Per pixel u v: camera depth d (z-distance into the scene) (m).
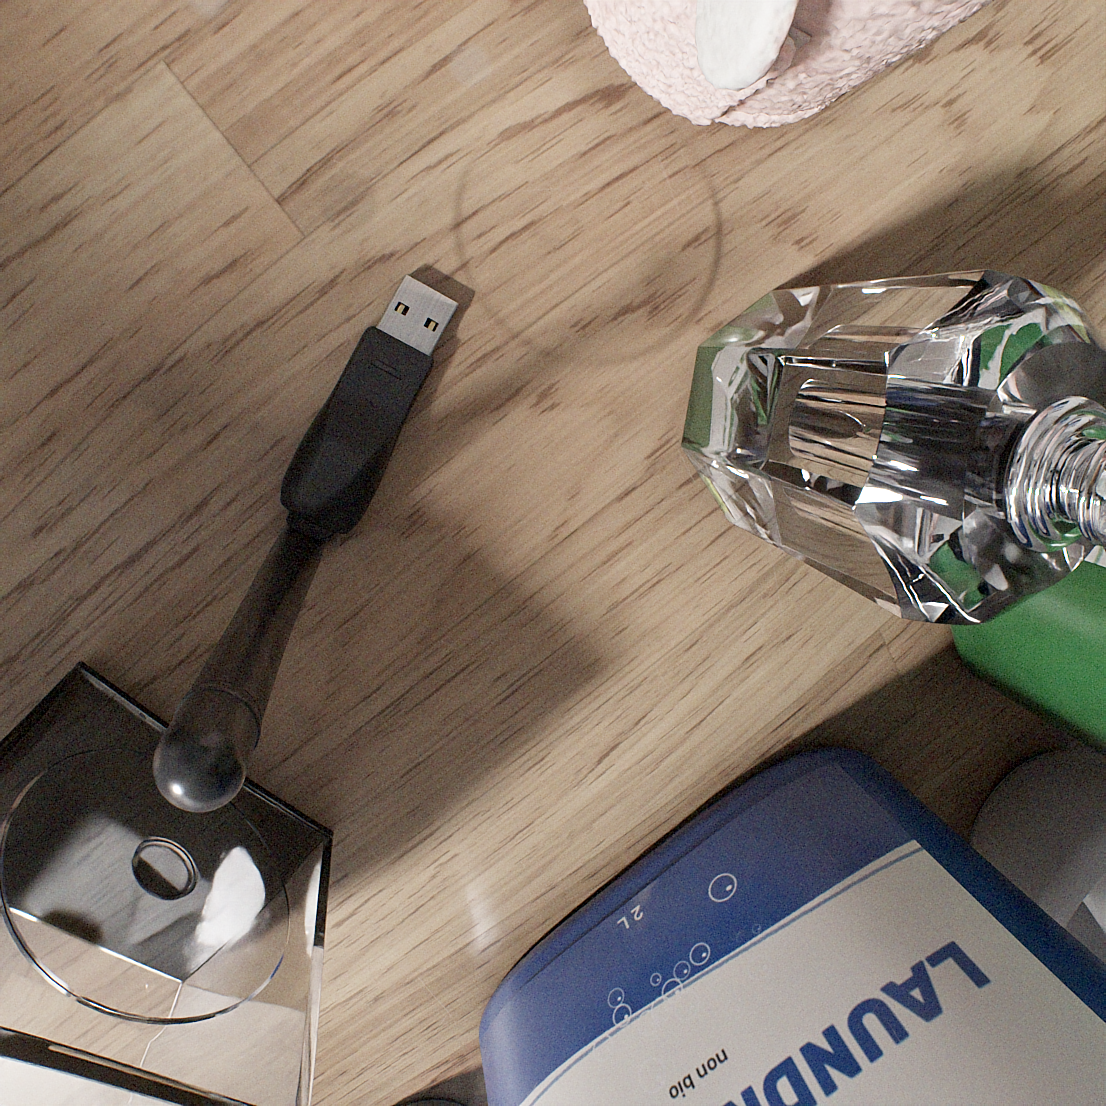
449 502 0.138
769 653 0.170
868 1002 0.112
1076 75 0.138
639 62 0.102
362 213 0.116
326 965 0.172
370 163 0.113
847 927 0.126
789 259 0.138
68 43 0.095
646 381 0.139
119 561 0.125
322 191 0.113
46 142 0.099
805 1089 0.107
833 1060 0.107
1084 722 0.137
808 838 0.151
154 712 0.137
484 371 0.131
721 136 0.125
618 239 0.128
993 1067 0.094
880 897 0.128
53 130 0.098
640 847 0.182
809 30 0.085
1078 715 0.138
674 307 0.136
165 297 0.112
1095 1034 0.094
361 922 0.169
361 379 0.119
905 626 0.180
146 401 0.117
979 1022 0.100
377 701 0.149
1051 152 0.143
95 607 0.126
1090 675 0.128
